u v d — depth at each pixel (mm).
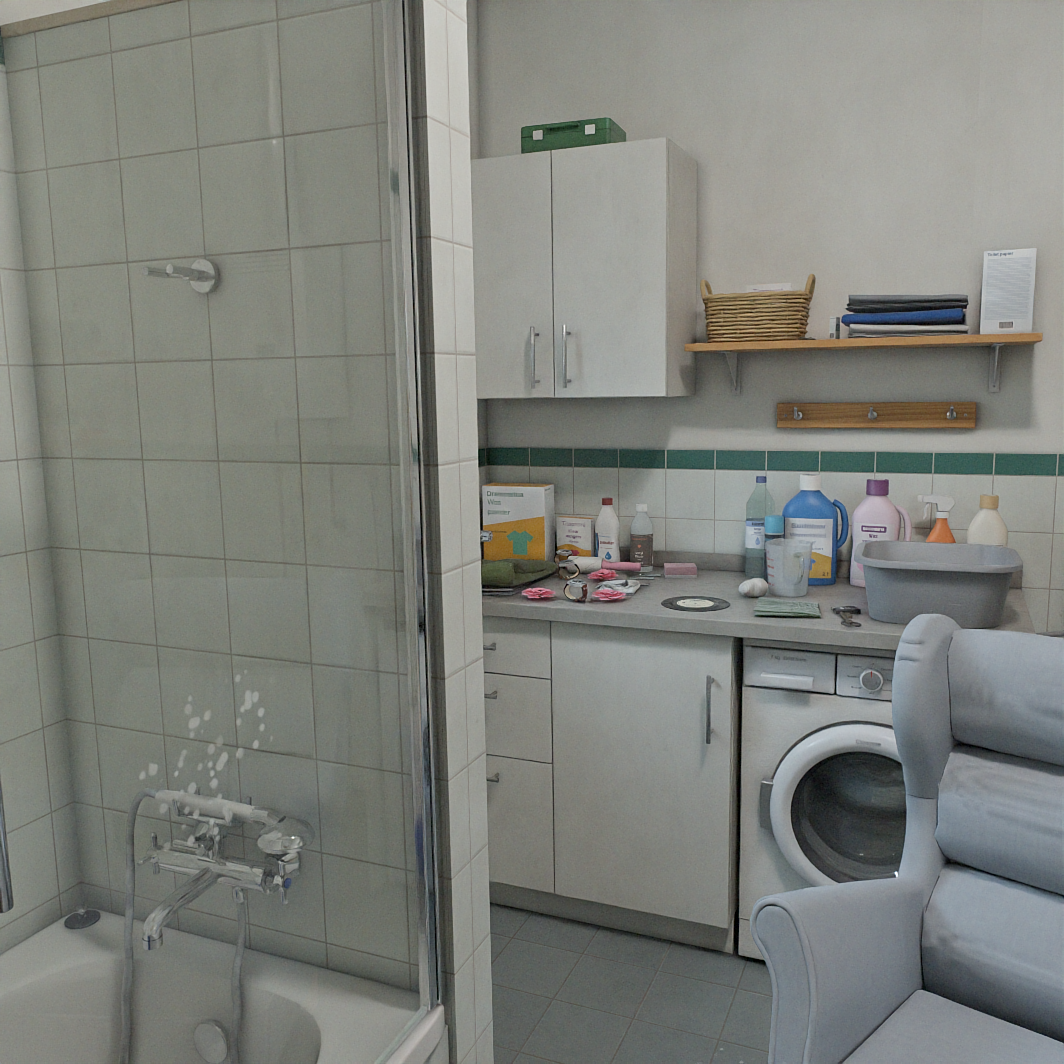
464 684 1411
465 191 1349
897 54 2532
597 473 3011
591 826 2530
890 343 2399
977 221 2515
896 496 2681
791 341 2489
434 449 1310
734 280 2775
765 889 2402
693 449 2884
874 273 2629
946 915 1666
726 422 2842
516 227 2659
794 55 2628
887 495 2690
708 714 2315
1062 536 2536
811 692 2294
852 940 1498
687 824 2424
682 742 2398
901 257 2597
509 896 2730
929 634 1711
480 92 2990
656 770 2436
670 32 2745
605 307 2594
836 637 2186
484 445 3129
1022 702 1627
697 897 2442
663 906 2482
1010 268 2283
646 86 2793
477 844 1474
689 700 2375
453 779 1392
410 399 1265
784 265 2716
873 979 1535
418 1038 1345
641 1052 2129
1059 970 1536
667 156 2486
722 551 2893
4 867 698
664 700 2400
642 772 2451
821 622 2249
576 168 2570
